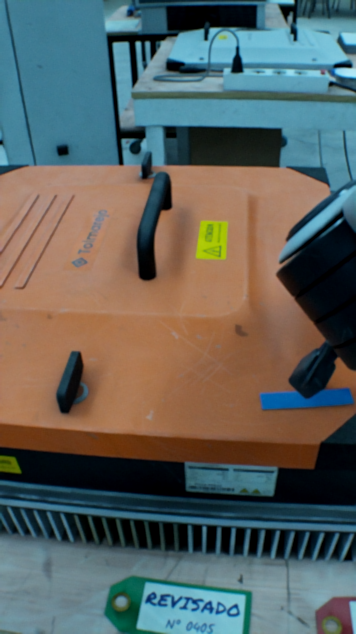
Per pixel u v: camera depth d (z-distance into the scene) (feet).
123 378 1.179
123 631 1.221
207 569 1.344
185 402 1.119
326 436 1.034
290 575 1.319
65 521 1.341
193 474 1.167
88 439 1.095
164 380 1.170
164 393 1.141
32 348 1.259
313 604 1.256
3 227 1.685
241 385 1.150
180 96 4.511
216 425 1.068
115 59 15.885
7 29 4.303
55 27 4.399
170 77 4.838
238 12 6.251
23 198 1.841
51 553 1.389
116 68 15.009
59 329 1.262
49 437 1.107
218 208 1.634
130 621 1.240
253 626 1.222
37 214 1.637
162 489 1.223
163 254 1.446
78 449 1.123
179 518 1.209
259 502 1.218
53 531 1.441
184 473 1.171
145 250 1.302
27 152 5.018
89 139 5.110
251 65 4.896
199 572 1.338
